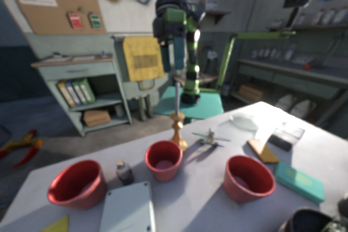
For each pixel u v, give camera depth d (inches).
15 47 85.65
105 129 70.21
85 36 55.05
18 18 44.95
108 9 53.30
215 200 12.65
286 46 69.62
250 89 78.93
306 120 62.03
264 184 11.48
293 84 54.39
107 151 18.02
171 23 10.58
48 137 65.05
